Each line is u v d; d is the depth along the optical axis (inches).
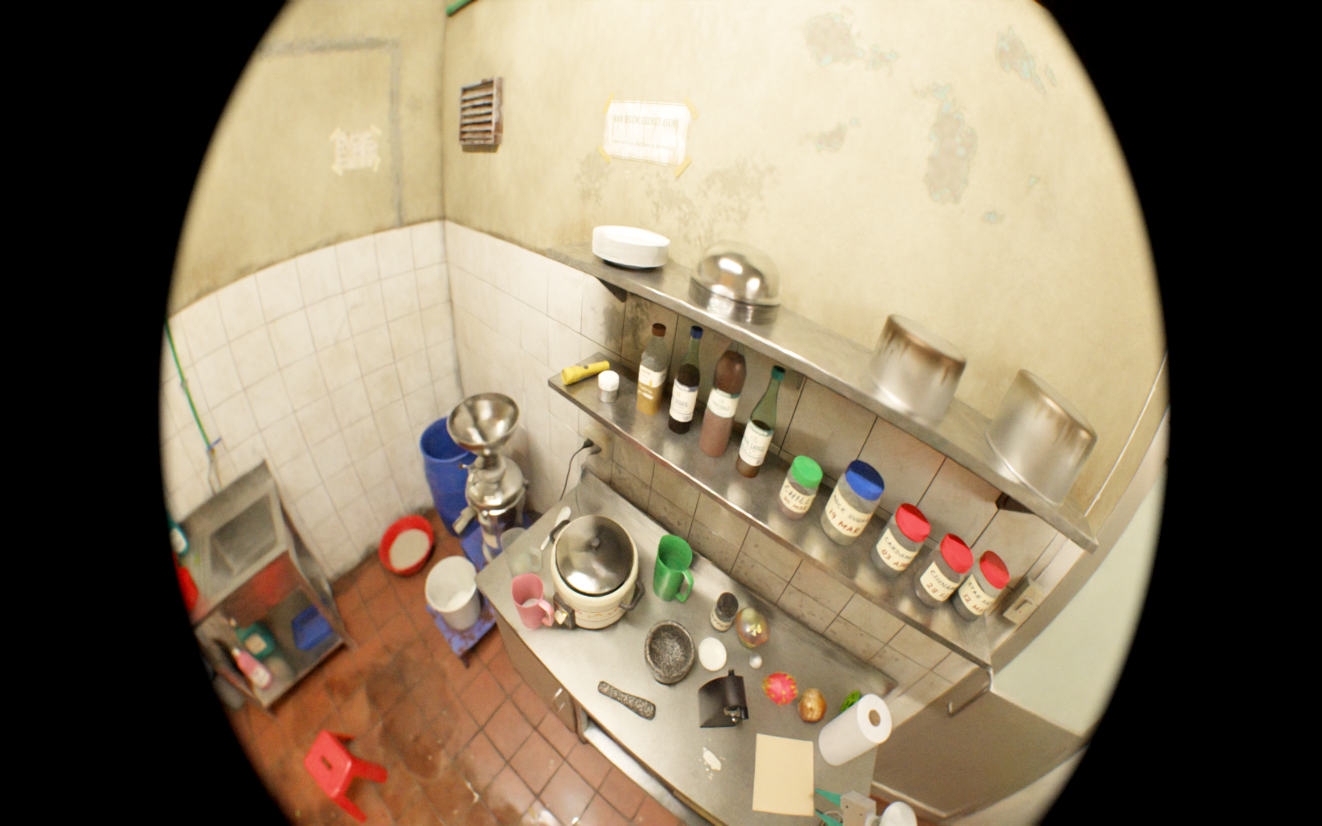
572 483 63.63
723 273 24.42
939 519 28.29
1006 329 20.21
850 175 23.83
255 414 37.06
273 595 33.98
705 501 45.60
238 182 23.79
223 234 24.21
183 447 23.59
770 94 24.72
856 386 20.95
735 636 43.68
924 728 36.99
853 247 25.78
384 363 59.85
